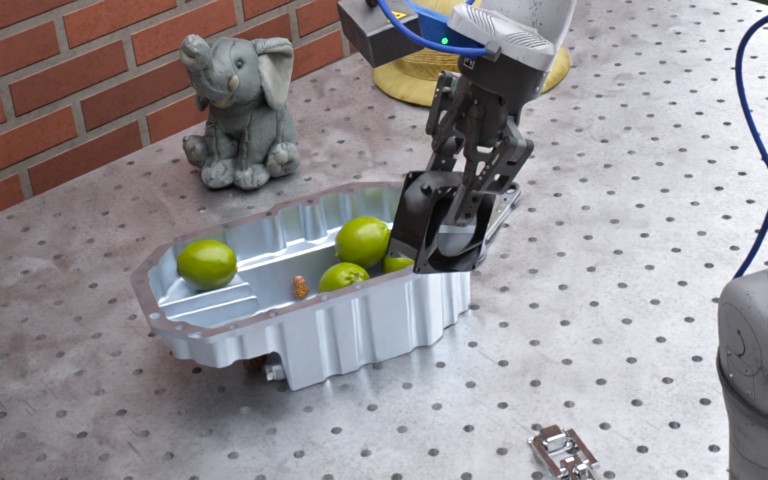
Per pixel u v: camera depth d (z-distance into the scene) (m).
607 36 2.317
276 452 1.455
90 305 1.748
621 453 1.396
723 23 2.313
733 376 1.109
